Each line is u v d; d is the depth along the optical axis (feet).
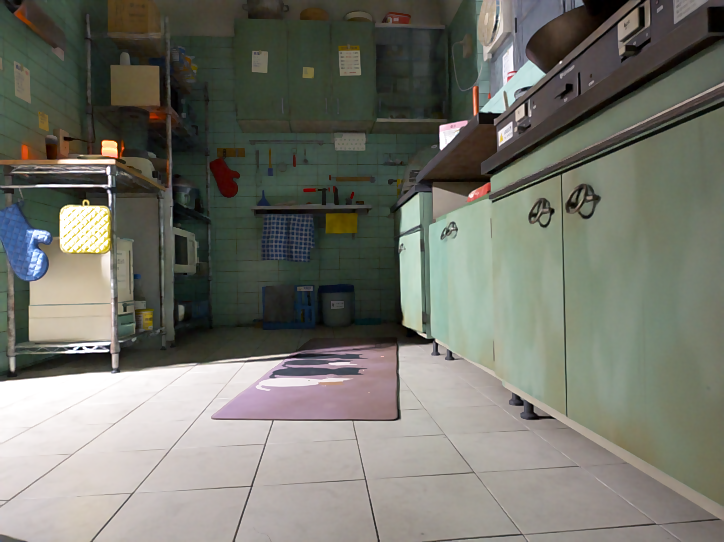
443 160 5.489
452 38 10.758
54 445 3.420
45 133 7.078
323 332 9.786
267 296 10.432
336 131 11.336
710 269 1.746
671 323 1.948
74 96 7.948
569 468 2.839
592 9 2.983
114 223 6.018
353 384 5.069
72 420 4.021
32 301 6.043
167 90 8.140
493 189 3.913
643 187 2.099
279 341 8.591
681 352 1.896
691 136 1.821
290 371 5.825
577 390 2.681
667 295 1.967
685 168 1.855
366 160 11.557
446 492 2.566
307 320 10.545
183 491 2.644
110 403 4.546
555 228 2.895
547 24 3.277
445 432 3.527
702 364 1.792
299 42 10.448
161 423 3.890
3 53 6.162
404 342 8.139
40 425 3.900
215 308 11.213
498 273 3.842
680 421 1.908
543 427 3.590
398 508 2.402
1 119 6.095
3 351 6.052
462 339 4.916
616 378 2.322
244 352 7.429
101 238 5.854
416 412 4.050
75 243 5.827
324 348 7.578
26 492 2.668
